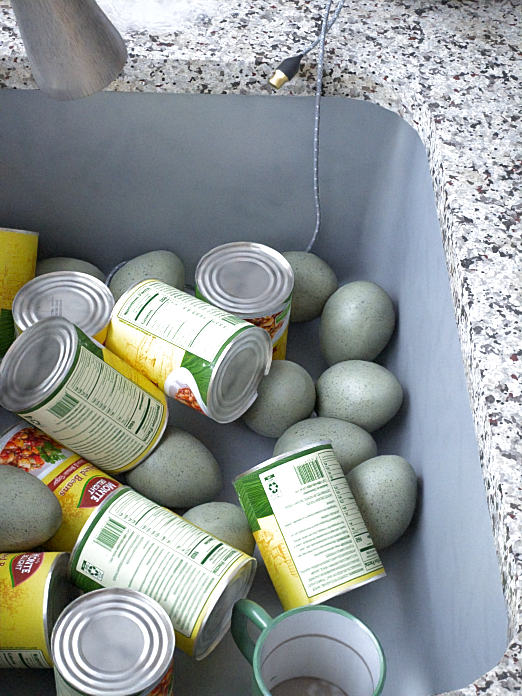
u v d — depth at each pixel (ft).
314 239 3.758
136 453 3.265
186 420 3.597
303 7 3.476
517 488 2.541
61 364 3.108
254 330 3.300
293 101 3.432
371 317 3.577
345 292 3.611
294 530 3.070
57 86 2.348
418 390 3.372
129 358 3.352
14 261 3.485
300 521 3.069
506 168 3.121
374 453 3.388
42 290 3.429
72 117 3.443
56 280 3.455
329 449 3.168
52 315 3.372
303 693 3.084
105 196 3.640
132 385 3.234
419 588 3.240
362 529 3.128
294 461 3.096
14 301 3.391
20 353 3.235
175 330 3.283
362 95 3.399
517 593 2.409
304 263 3.673
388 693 3.115
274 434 3.487
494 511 2.583
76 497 3.149
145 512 2.993
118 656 2.788
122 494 3.024
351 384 3.437
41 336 3.216
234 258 3.540
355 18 3.459
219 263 3.527
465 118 3.228
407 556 3.330
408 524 3.289
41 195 3.629
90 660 2.779
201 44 3.353
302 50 3.361
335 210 3.708
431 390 3.222
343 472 3.349
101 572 2.951
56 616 2.959
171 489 3.296
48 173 3.574
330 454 3.161
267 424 3.449
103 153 3.532
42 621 2.874
